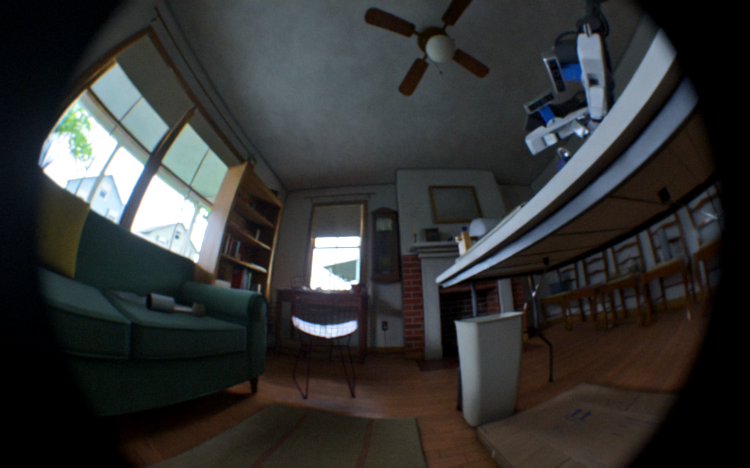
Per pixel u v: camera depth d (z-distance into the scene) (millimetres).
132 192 642
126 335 194
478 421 493
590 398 281
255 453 286
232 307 845
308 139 2131
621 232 357
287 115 1770
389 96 1653
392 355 1986
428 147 2302
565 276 2035
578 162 163
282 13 797
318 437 470
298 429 500
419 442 449
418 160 2534
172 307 533
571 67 157
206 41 769
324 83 1481
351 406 783
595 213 253
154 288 669
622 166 109
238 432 358
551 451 170
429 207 2432
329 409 728
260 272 1969
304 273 2529
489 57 1146
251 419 473
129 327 216
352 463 340
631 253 949
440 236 2269
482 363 589
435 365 1471
